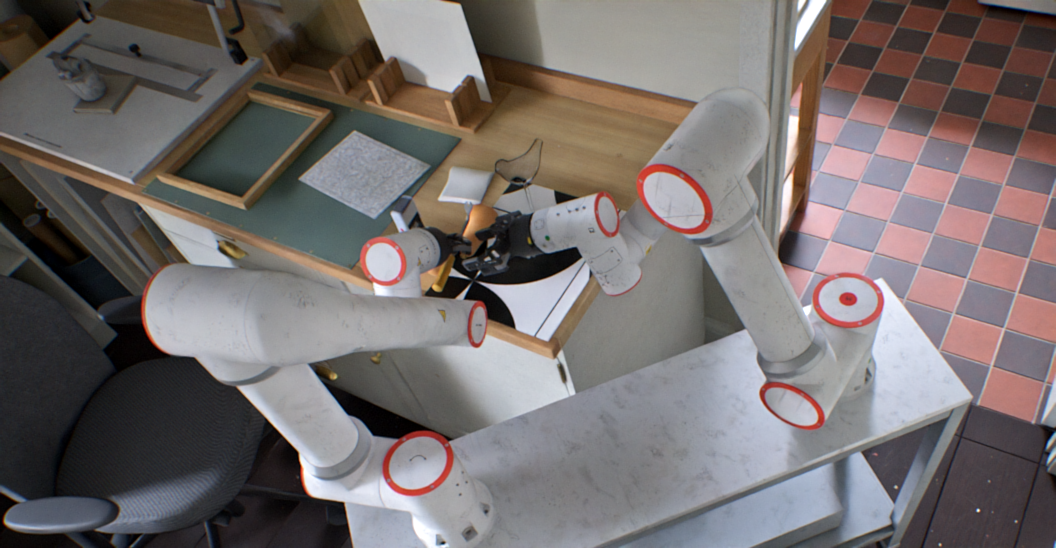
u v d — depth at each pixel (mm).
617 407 1515
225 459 1932
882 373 1477
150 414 2020
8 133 2085
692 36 1612
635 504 1403
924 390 1446
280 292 920
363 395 2455
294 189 1834
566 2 1697
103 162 1963
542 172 1759
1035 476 2183
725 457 1428
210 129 1968
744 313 1188
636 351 1920
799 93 3125
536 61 1880
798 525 1851
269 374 1024
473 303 1309
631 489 1419
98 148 1997
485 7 1821
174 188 1895
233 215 1814
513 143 1824
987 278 2537
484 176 1756
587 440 1485
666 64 1701
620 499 1412
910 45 3188
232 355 950
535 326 1526
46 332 1920
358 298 995
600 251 1390
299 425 1137
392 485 1245
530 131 1838
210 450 1951
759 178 1811
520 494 1444
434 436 1283
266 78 2094
